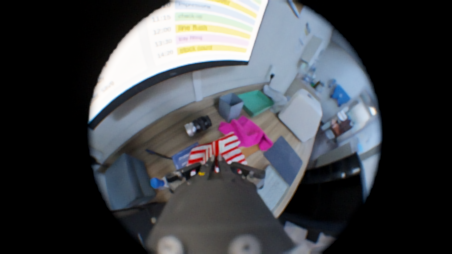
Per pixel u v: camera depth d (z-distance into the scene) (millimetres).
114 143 124
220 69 287
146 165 206
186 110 317
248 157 314
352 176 222
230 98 370
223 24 89
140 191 114
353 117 1943
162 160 237
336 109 1429
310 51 437
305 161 356
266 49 306
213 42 120
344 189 339
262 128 401
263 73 483
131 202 74
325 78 1304
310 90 917
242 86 462
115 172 83
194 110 351
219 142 177
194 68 151
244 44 161
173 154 259
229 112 321
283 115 421
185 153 256
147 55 60
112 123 97
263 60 373
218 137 332
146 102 176
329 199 422
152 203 137
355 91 681
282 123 457
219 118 380
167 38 61
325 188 490
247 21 97
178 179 80
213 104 409
